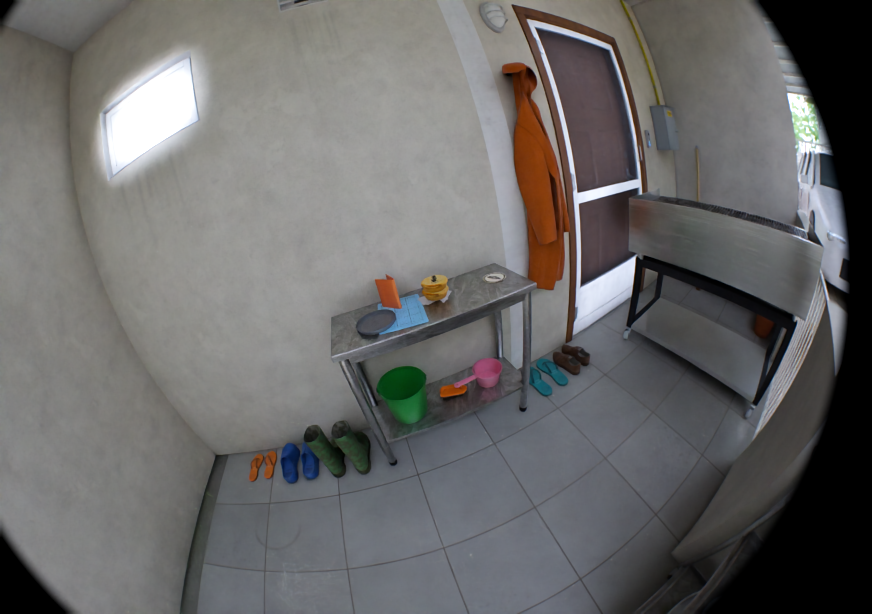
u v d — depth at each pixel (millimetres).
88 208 715
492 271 1103
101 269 820
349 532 775
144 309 936
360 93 872
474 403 1094
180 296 963
